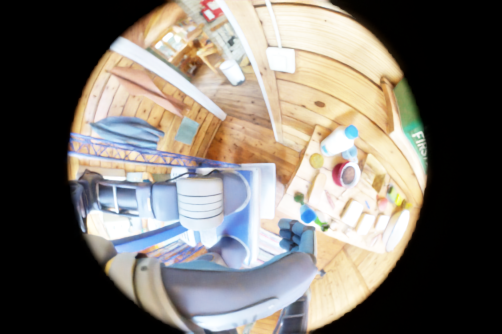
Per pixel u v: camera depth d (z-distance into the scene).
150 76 0.422
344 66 0.105
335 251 0.755
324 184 0.374
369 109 0.145
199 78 2.018
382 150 0.199
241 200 0.311
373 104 0.118
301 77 0.239
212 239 0.426
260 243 1.153
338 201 0.372
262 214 1.022
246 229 0.333
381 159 0.236
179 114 0.852
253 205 0.373
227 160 1.435
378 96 0.083
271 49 0.169
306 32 0.079
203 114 1.196
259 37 0.140
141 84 0.345
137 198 0.125
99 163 0.257
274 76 0.290
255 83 1.403
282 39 0.130
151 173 0.871
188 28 0.937
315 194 0.384
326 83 0.199
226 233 0.359
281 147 1.195
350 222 0.296
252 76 1.439
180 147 1.126
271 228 1.137
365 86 0.100
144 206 0.130
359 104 0.167
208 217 0.187
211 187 0.196
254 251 0.350
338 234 0.338
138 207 0.122
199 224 0.172
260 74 0.305
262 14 0.065
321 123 0.418
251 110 1.378
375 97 0.095
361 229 0.263
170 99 0.662
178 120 0.937
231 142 1.439
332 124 0.365
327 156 0.417
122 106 0.340
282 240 0.099
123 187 0.118
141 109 0.522
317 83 0.223
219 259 0.220
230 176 0.304
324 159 0.422
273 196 1.004
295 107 0.428
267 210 1.009
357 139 0.308
